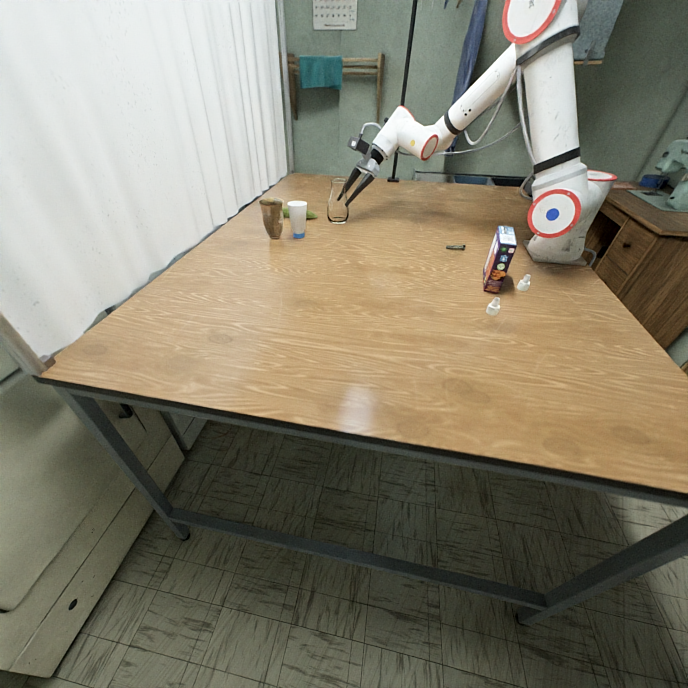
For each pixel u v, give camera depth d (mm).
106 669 934
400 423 532
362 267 947
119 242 775
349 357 652
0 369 674
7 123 545
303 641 976
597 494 1325
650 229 1533
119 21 710
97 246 716
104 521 1004
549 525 1232
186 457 1434
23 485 740
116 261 769
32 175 589
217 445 1483
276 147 1588
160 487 1259
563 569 1125
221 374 613
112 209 739
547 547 1175
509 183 2278
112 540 1049
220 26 1051
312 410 551
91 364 629
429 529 1217
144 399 581
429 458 538
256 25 1263
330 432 529
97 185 700
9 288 567
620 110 2099
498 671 935
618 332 723
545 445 502
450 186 1630
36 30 560
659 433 522
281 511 1264
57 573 873
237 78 1170
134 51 749
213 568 1116
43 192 609
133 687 908
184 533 1150
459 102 1007
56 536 840
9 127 548
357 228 1180
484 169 2431
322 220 1239
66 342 668
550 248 970
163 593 1063
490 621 1017
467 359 651
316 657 951
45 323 627
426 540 1189
